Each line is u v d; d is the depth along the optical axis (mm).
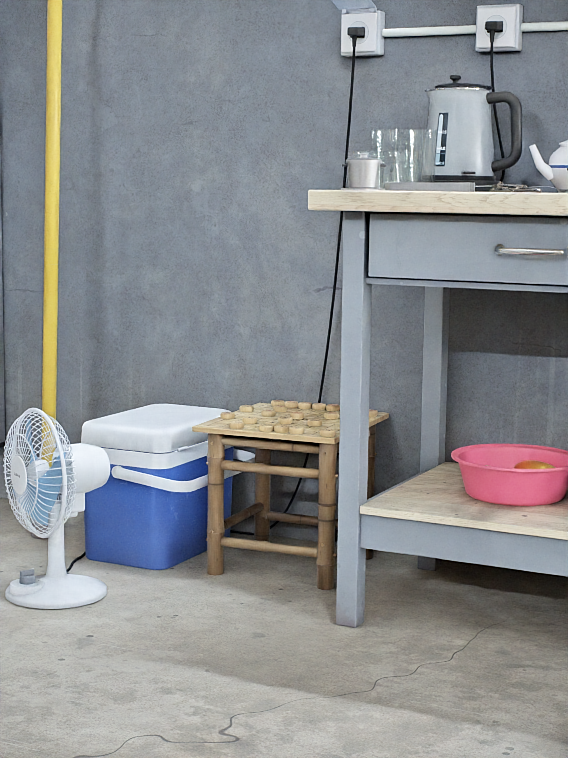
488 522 2499
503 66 2938
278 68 3175
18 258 3573
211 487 2966
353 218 2540
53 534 2800
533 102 2919
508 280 2421
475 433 3070
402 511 2573
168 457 2988
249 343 3299
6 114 3533
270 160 3213
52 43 3178
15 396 3633
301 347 3238
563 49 2877
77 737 2105
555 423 2985
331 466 2858
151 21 3309
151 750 2060
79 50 3410
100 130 3412
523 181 2950
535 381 2993
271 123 3200
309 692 2306
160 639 2565
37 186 3518
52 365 3259
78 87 3425
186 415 3175
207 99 3267
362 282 2549
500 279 2427
